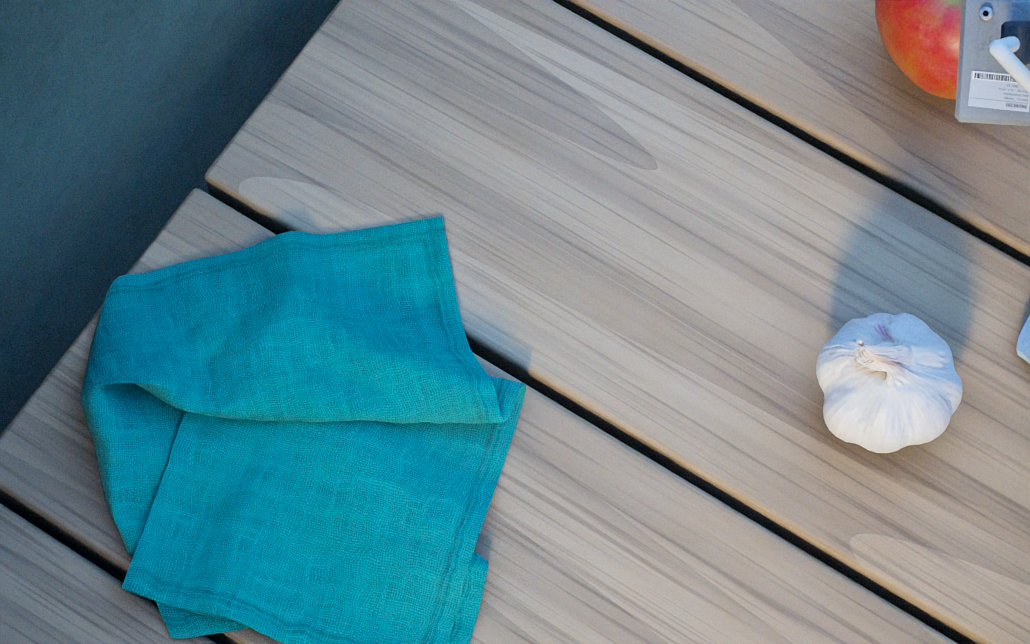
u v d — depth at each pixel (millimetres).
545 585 899
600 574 900
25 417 926
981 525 906
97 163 979
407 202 959
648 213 956
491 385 912
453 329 937
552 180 962
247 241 953
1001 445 918
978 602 895
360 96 977
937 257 948
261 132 972
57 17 886
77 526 910
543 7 992
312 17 1095
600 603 896
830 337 935
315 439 914
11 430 924
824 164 963
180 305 937
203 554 897
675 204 957
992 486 912
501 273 947
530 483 914
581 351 934
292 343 918
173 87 1005
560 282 945
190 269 945
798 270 946
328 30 989
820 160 964
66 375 933
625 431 924
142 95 983
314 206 959
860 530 906
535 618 894
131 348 919
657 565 901
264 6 1042
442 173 964
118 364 911
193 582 892
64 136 941
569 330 938
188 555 898
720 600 896
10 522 910
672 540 905
